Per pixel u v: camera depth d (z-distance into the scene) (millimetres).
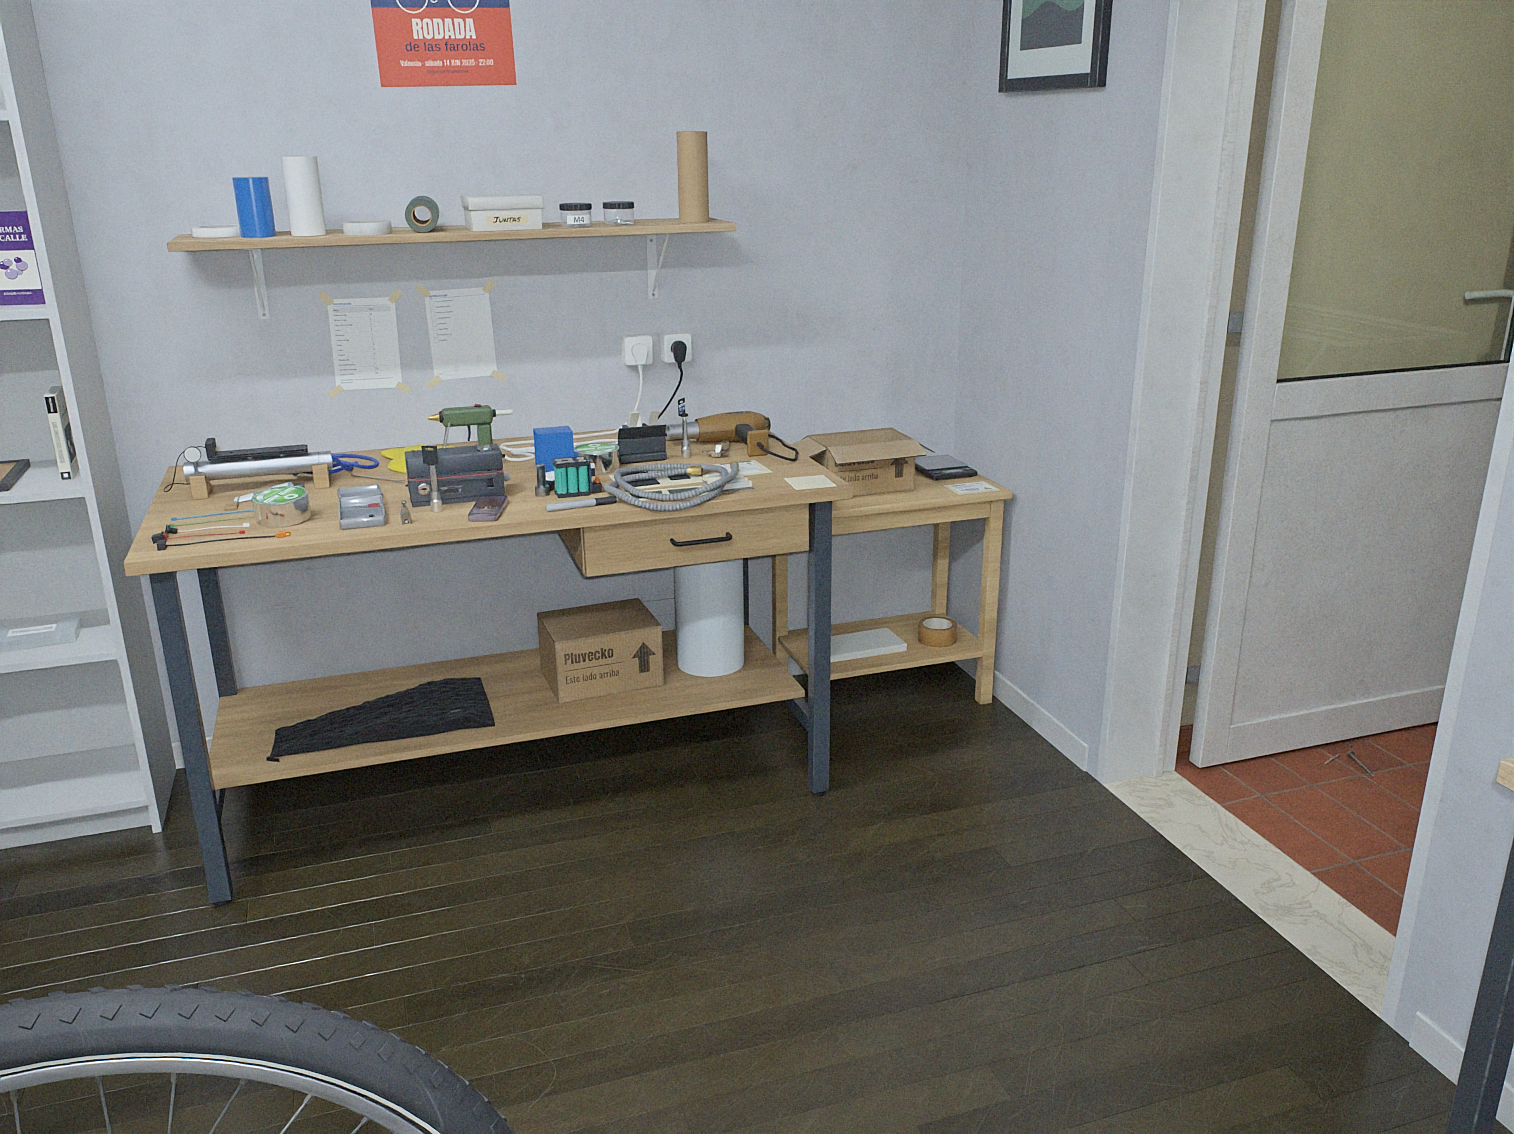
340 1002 2199
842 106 3026
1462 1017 1967
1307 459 2761
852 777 2941
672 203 2969
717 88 2917
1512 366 1747
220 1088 2004
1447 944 1978
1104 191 2623
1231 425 2694
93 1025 768
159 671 2933
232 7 2552
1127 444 2649
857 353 3248
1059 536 2955
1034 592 3099
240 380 2785
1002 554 3234
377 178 2743
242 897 2504
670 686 2966
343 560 2988
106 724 2920
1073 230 2751
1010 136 2958
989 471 3250
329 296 2789
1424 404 2805
